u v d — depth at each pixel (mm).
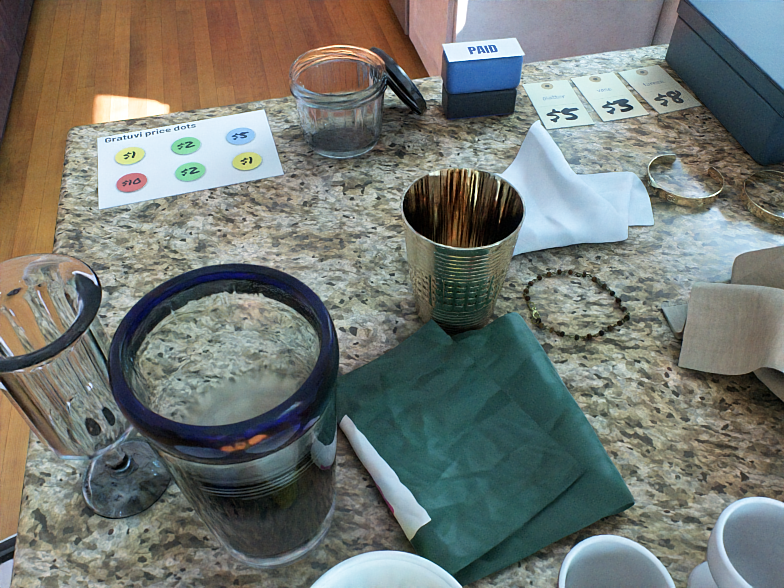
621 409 424
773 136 560
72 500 388
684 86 664
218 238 529
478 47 599
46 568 363
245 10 2688
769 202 551
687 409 423
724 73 605
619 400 428
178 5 2721
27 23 2400
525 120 629
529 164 574
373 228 535
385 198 558
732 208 546
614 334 463
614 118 628
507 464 389
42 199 1943
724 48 600
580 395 431
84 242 527
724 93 609
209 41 2529
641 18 1955
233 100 2268
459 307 435
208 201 558
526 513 369
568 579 314
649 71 681
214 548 369
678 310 472
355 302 484
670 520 377
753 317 428
